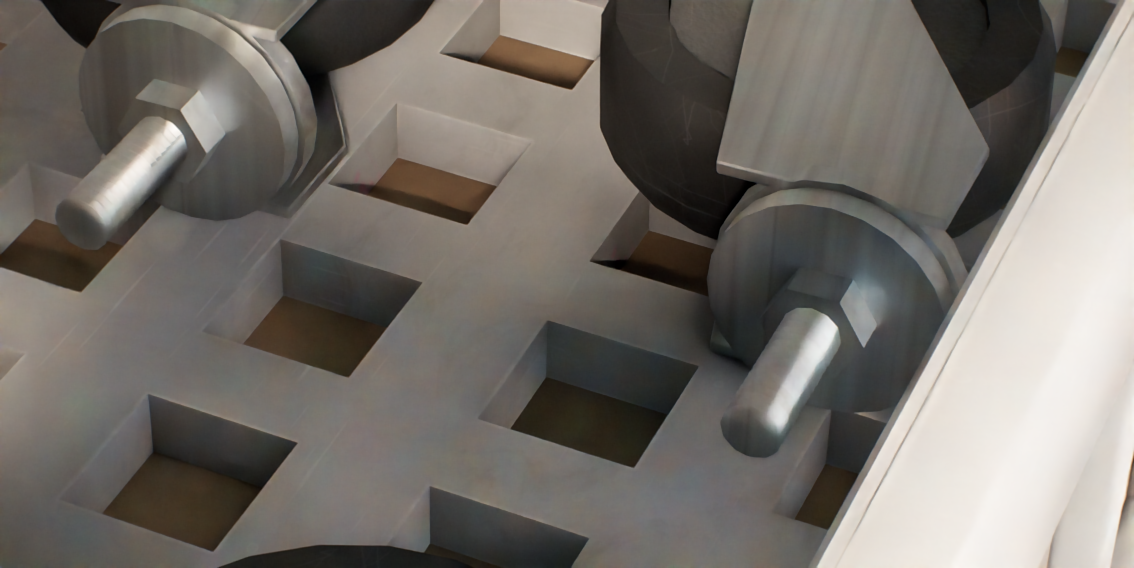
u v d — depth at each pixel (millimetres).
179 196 483
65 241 500
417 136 515
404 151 518
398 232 484
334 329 483
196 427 452
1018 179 475
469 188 513
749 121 446
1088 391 236
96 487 444
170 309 468
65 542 427
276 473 439
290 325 484
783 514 443
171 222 485
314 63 501
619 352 465
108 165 457
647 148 471
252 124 466
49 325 464
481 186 514
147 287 472
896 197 431
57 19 510
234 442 450
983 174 466
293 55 498
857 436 455
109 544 427
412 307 469
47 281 491
